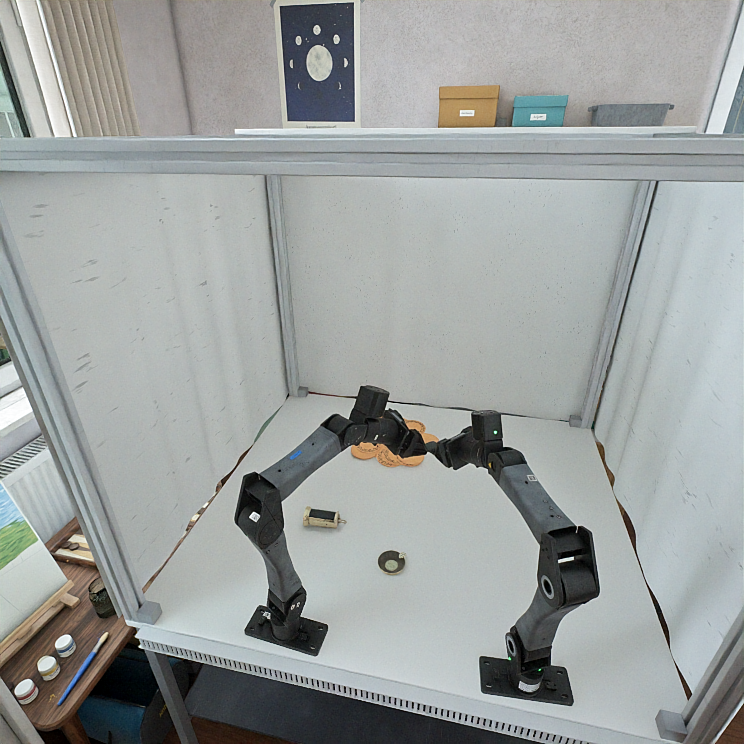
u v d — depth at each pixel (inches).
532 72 78.67
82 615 55.55
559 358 69.41
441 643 41.92
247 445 67.41
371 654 41.06
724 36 70.73
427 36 80.02
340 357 77.81
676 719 35.21
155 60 85.51
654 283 53.72
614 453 62.14
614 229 60.11
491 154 19.81
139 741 54.82
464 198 62.24
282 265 70.15
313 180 65.32
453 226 63.99
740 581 33.31
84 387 37.36
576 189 58.86
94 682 49.08
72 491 37.36
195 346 52.77
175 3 87.41
